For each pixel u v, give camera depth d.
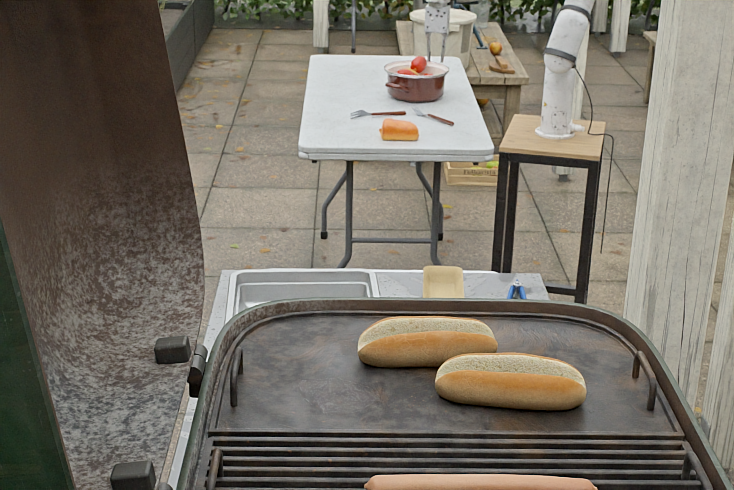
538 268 4.444
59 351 1.204
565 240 4.717
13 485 0.777
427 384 1.258
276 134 6.017
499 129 5.641
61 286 1.277
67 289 1.286
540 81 7.164
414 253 4.560
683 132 1.448
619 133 6.149
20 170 1.201
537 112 6.503
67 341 1.230
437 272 2.153
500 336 1.369
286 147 5.813
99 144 1.329
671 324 1.558
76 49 1.283
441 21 3.525
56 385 1.160
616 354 1.332
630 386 1.263
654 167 1.495
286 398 1.224
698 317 1.554
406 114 3.781
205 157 5.636
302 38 8.186
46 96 1.267
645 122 6.359
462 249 4.607
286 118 6.294
